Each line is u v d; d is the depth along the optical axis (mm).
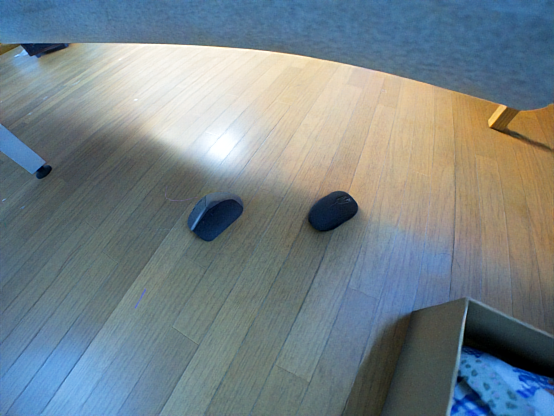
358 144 523
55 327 333
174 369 296
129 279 379
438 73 195
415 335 270
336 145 526
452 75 188
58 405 268
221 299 354
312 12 192
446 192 431
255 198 459
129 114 688
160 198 478
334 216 384
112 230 441
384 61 214
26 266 404
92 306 353
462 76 183
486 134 522
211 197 392
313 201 445
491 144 500
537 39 126
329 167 494
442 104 603
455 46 159
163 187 494
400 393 232
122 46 1147
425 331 251
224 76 764
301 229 414
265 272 375
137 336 324
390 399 244
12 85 1060
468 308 218
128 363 301
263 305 344
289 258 385
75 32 382
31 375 291
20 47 1647
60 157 602
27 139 689
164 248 411
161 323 335
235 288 363
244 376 288
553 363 206
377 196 439
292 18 206
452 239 373
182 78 791
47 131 701
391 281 346
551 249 338
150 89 772
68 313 347
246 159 520
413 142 518
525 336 197
